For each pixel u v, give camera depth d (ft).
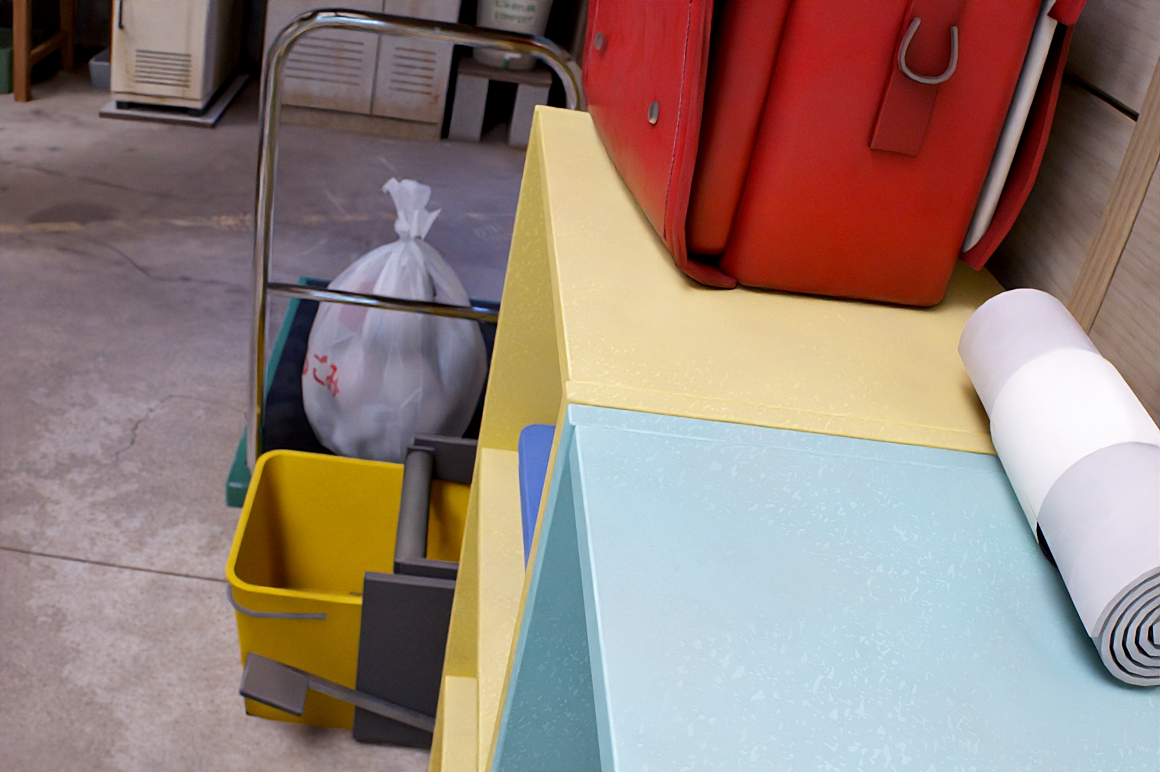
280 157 9.877
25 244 7.522
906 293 1.838
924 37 1.570
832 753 0.941
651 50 1.769
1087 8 1.881
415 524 4.139
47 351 6.369
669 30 1.651
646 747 0.913
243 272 7.753
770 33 1.574
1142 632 1.025
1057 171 1.971
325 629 4.025
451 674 3.446
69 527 5.076
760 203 1.708
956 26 1.567
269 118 3.935
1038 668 1.089
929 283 1.835
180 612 4.768
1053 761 0.969
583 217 1.946
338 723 4.362
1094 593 1.035
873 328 1.772
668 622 1.060
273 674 3.934
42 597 4.631
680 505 1.236
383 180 9.801
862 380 1.598
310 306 6.346
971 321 1.546
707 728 0.944
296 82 10.447
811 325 1.732
